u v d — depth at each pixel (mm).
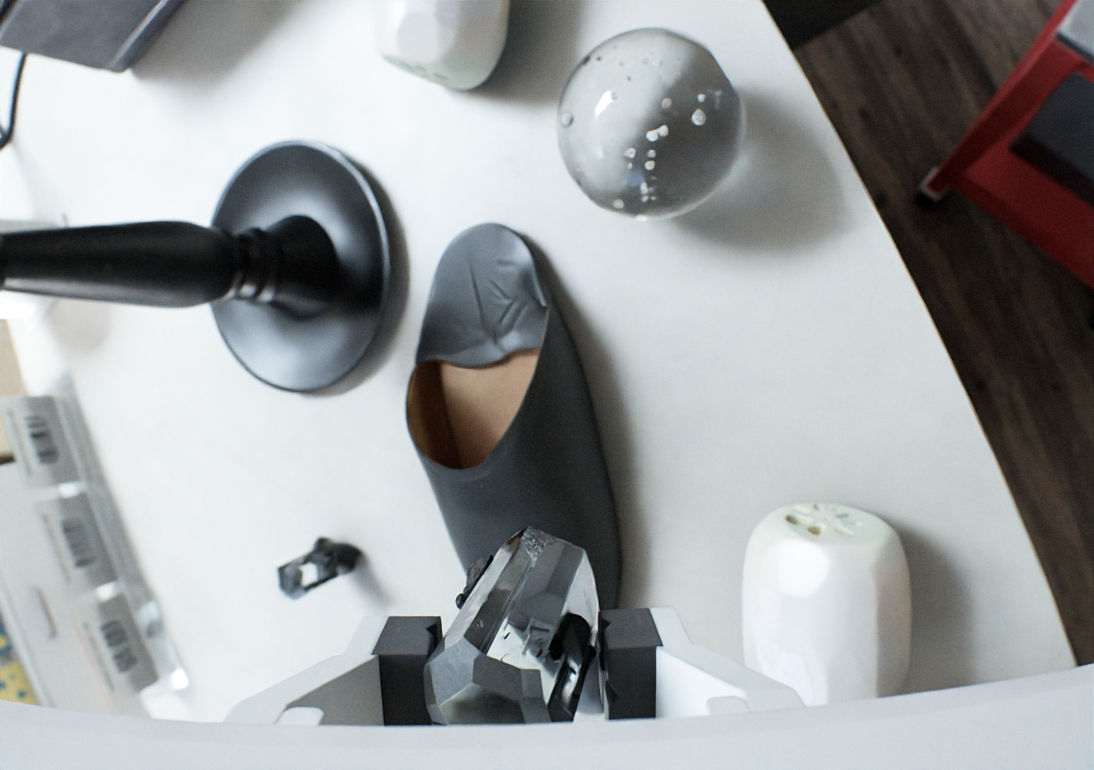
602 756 65
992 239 1011
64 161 511
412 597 395
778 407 297
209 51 426
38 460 498
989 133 595
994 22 973
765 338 297
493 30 301
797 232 287
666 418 319
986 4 974
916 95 1036
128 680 485
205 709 500
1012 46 966
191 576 485
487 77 325
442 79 319
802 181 284
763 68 286
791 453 297
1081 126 693
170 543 492
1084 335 966
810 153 281
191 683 503
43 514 482
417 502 386
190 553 483
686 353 312
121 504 516
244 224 420
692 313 309
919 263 1061
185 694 509
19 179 547
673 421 318
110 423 511
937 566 275
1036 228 808
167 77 446
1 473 1503
